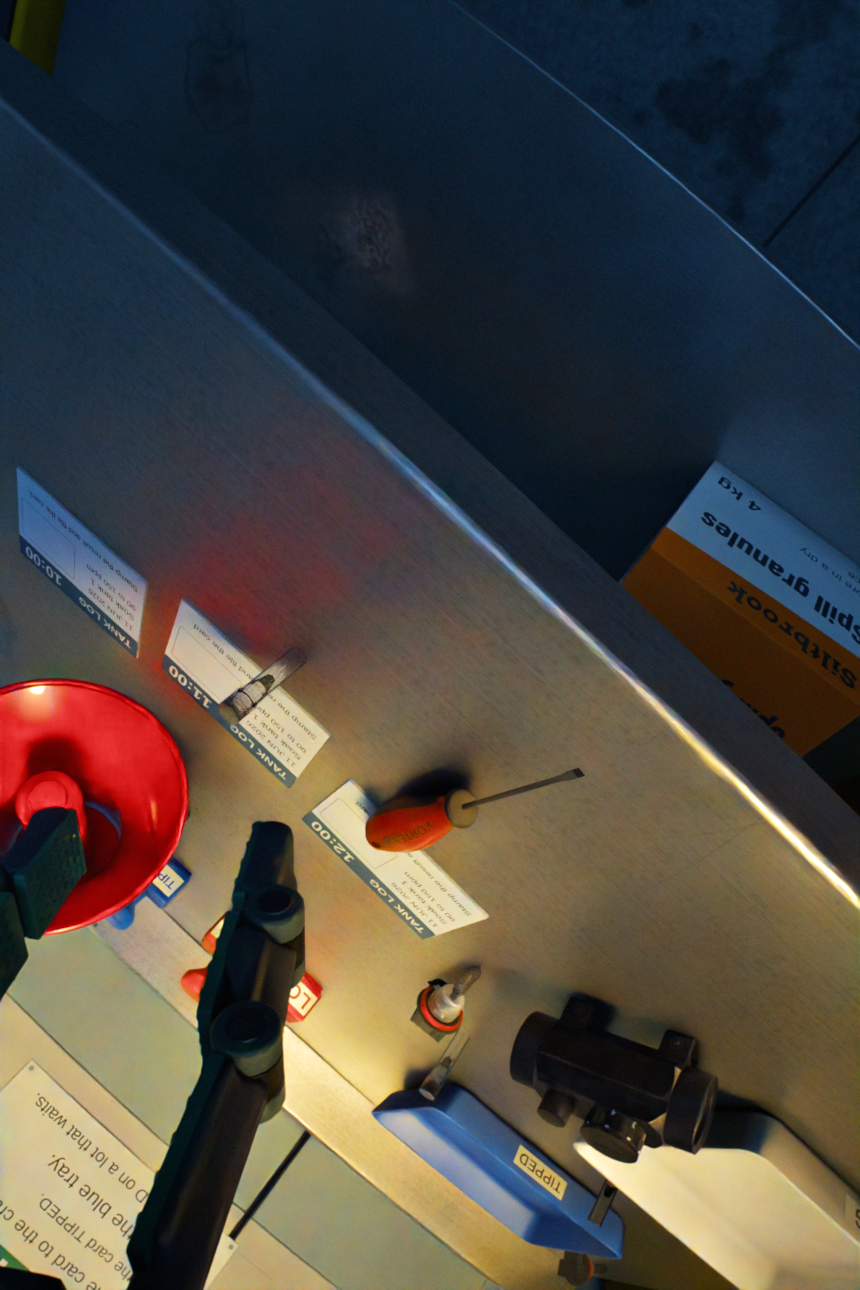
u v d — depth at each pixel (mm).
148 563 383
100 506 378
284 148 938
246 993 170
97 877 442
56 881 216
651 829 292
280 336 262
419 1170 711
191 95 960
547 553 270
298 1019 581
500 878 370
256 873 206
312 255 1012
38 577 465
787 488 849
